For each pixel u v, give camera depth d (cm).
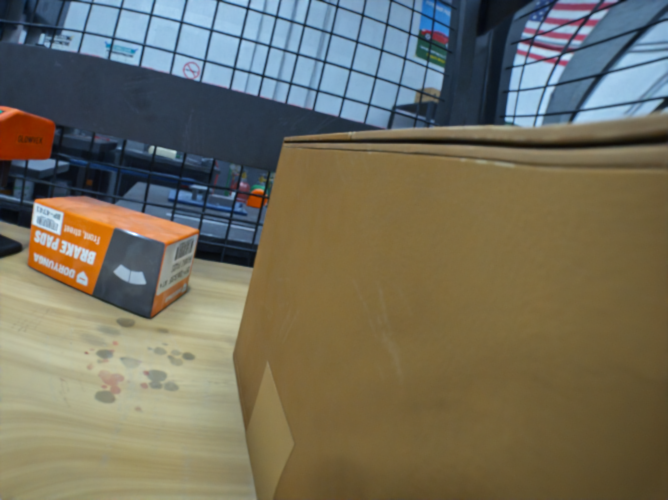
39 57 45.1
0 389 19.7
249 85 373.5
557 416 5.5
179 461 18.2
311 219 19.1
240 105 50.2
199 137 50.0
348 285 13.6
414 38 394.5
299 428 14.6
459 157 9.1
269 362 21.0
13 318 27.9
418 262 9.9
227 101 49.9
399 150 12.1
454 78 64.5
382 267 11.6
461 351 7.3
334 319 14.1
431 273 9.2
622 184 5.2
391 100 400.1
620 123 5.5
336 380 12.8
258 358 23.4
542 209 6.0
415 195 10.7
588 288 5.3
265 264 26.9
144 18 348.3
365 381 10.9
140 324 33.5
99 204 43.1
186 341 32.5
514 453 5.9
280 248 23.8
